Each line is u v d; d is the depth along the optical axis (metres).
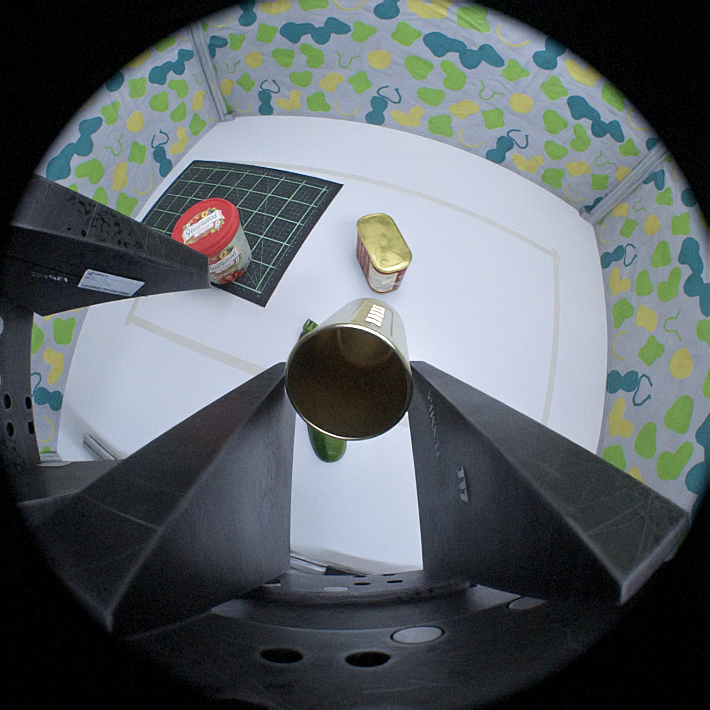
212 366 0.393
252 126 0.524
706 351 0.151
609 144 0.270
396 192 0.474
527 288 0.444
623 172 0.306
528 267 0.454
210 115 0.487
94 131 0.195
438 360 0.409
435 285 0.434
